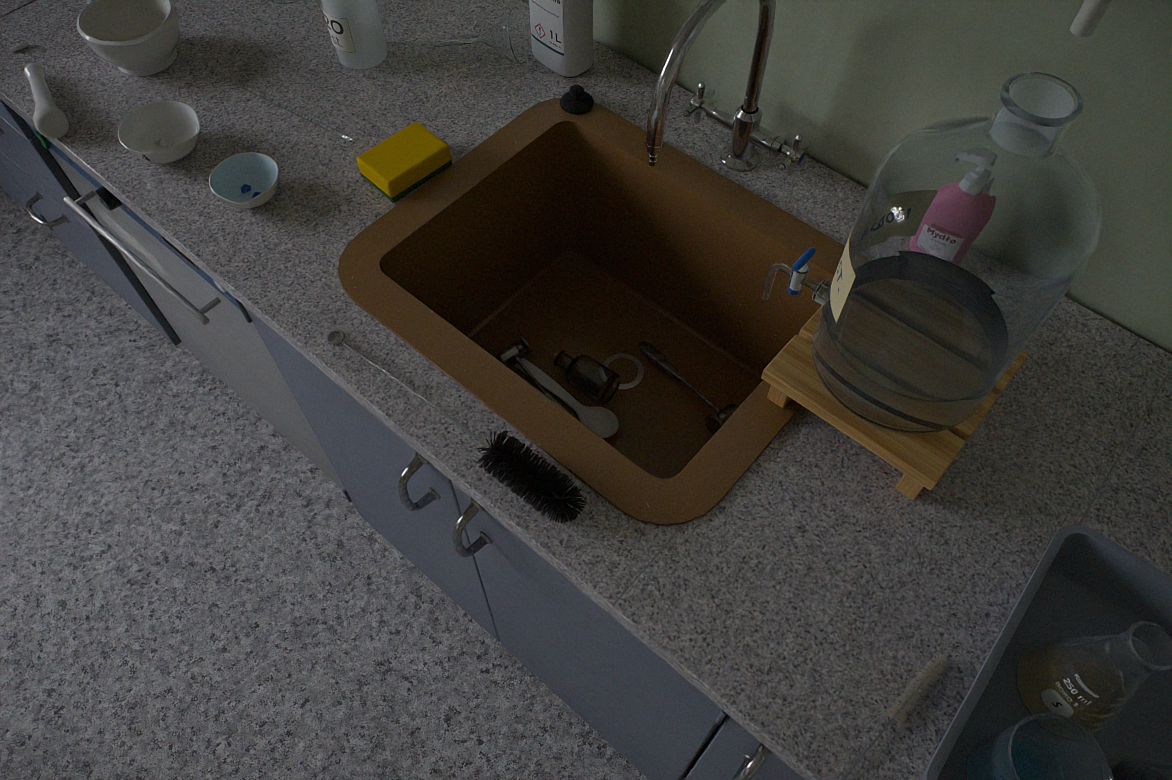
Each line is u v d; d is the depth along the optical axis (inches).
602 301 51.66
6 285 84.62
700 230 44.23
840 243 40.90
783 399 35.36
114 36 47.88
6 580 68.43
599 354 49.57
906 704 29.38
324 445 56.47
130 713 63.05
